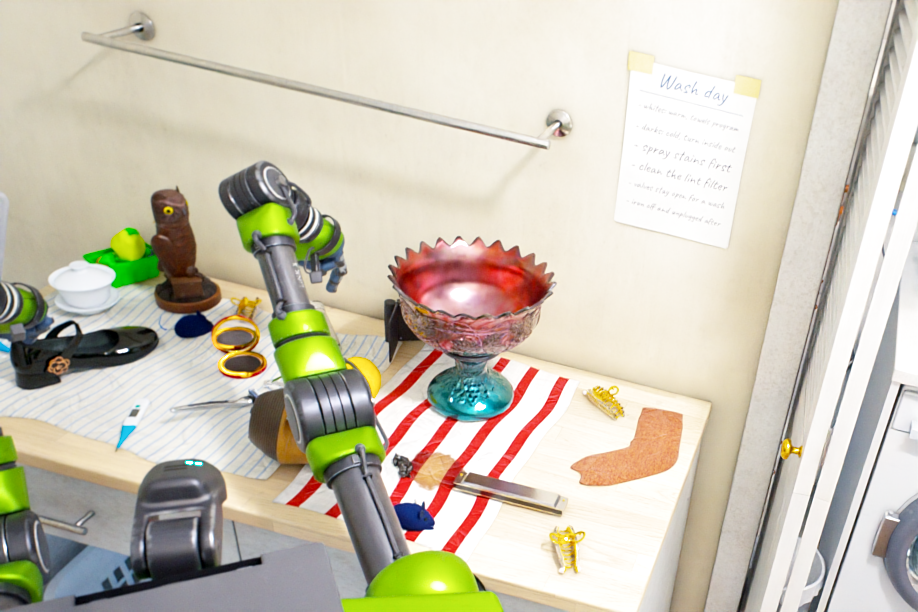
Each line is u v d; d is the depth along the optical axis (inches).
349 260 67.16
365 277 67.72
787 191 57.73
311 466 46.45
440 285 61.11
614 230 61.60
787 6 51.72
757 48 53.30
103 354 58.71
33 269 73.71
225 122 62.86
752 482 70.32
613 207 60.68
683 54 54.31
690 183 58.56
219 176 65.36
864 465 79.32
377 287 68.03
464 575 40.47
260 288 70.22
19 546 44.43
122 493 53.58
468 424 60.79
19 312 49.04
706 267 61.78
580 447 60.80
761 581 66.76
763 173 57.39
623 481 58.57
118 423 55.32
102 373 58.90
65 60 62.64
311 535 51.41
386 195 63.54
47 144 66.76
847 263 52.33
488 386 61.45
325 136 61.93
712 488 72.41
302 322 48.99
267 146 63.24
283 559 27.99
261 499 52.25
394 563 40.11
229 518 51.99
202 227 68.12
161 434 55.18
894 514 82.54
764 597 61.67
